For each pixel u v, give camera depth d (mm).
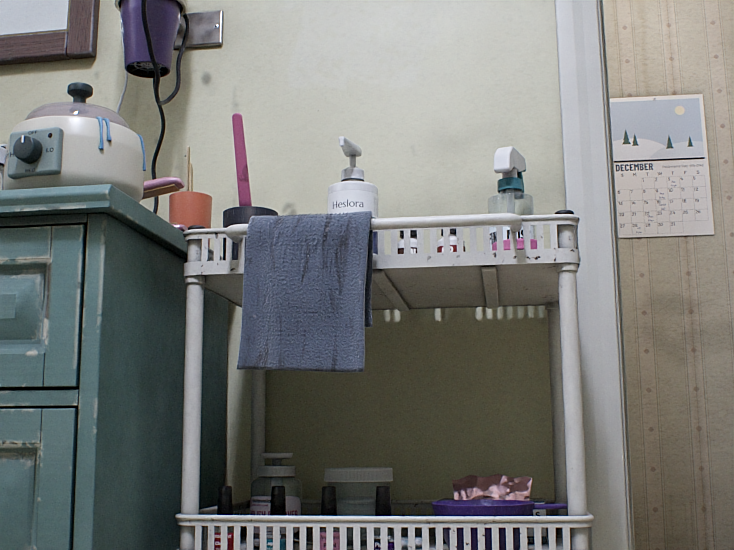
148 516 1013
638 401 2617
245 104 1414
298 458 1304
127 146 995
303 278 955
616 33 2823
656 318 2652
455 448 1275
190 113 1425
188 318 1026
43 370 907
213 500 1240
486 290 1119
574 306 968
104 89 1454
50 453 890
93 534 875
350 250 957
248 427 1322
